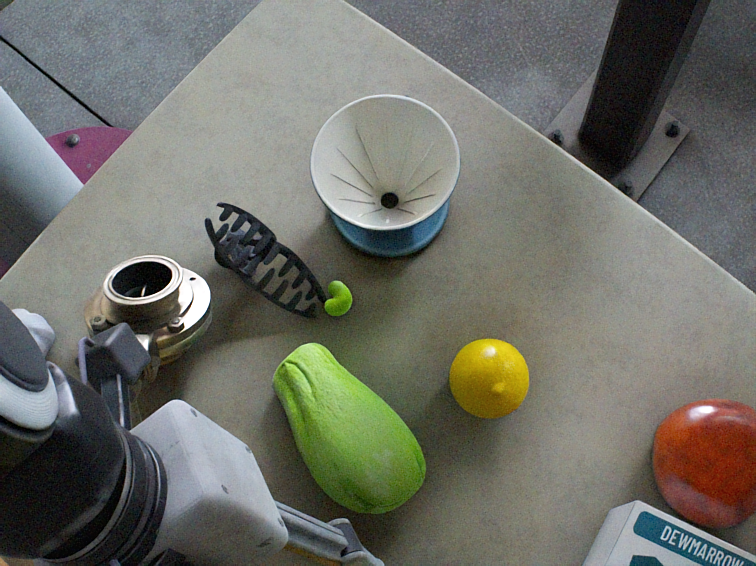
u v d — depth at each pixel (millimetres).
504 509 719
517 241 780
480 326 762
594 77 1628
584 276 768
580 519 713
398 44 840
